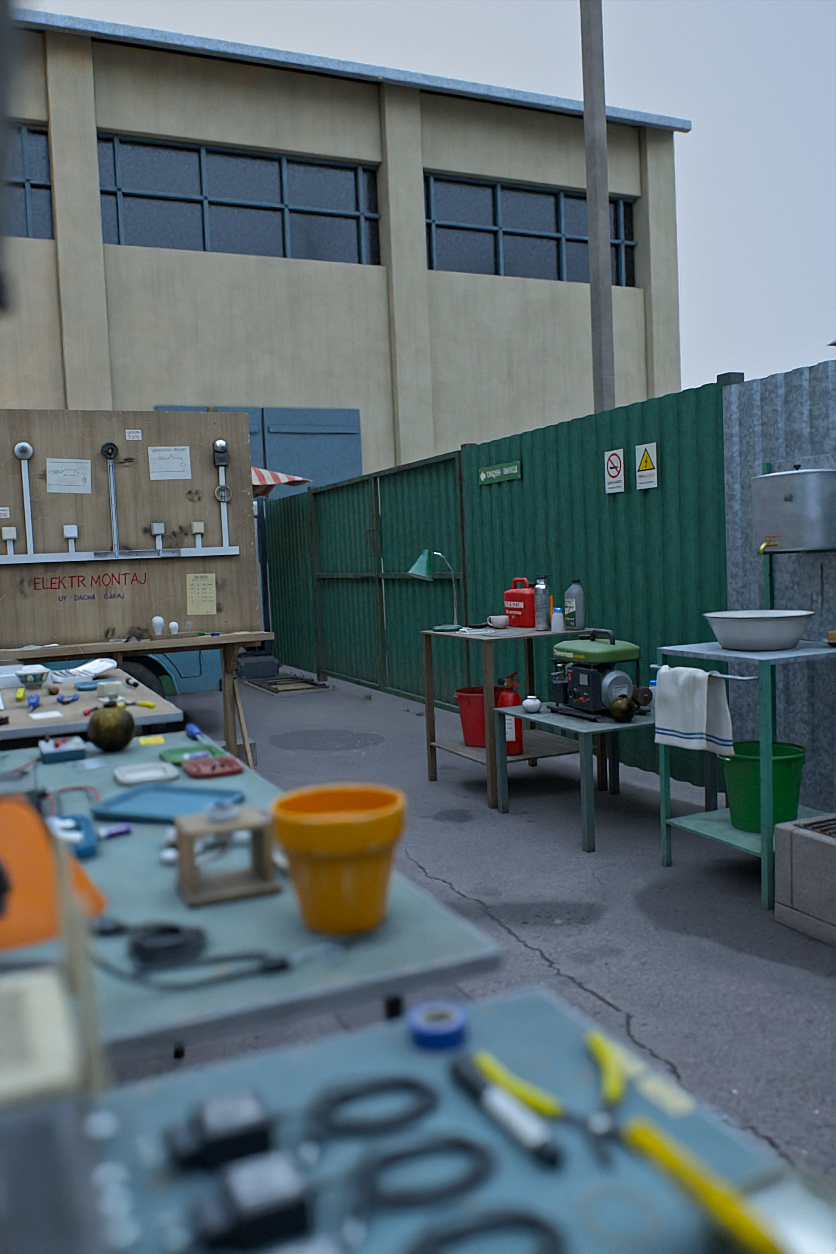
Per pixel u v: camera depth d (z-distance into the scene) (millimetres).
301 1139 667
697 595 4243
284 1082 743
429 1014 813
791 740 3808
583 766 3657
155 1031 822
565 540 5157
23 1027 604
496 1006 854
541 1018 828
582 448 4983
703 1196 476
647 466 4474
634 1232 560
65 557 4736
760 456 3846
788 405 3698
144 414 4888
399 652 7500
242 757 5279
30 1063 566
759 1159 622
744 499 3950
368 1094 721
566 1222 572
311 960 946
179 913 1090
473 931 1001
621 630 4758
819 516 3166
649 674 4609
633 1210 579
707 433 4098
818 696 3666
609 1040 785
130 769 1844
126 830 1417
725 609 4102
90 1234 406
